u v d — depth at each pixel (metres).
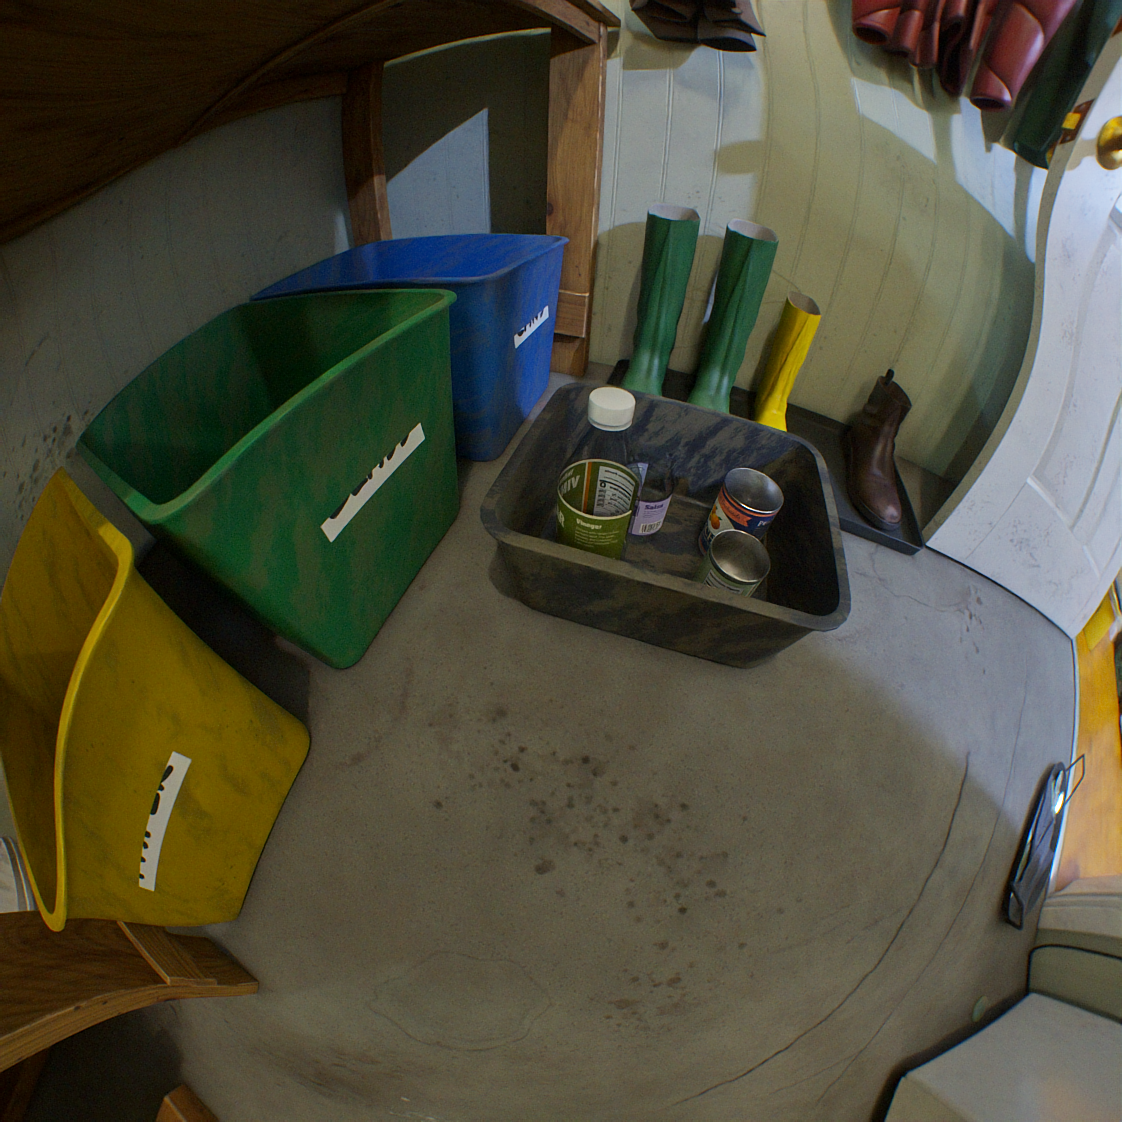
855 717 0.382
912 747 0.347
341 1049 0.106
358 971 0.214
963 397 0.533
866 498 0.566
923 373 0.558
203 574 0.313
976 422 0.547
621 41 0.243
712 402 0.630
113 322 0.277
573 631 0.457
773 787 0.343
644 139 0.451
